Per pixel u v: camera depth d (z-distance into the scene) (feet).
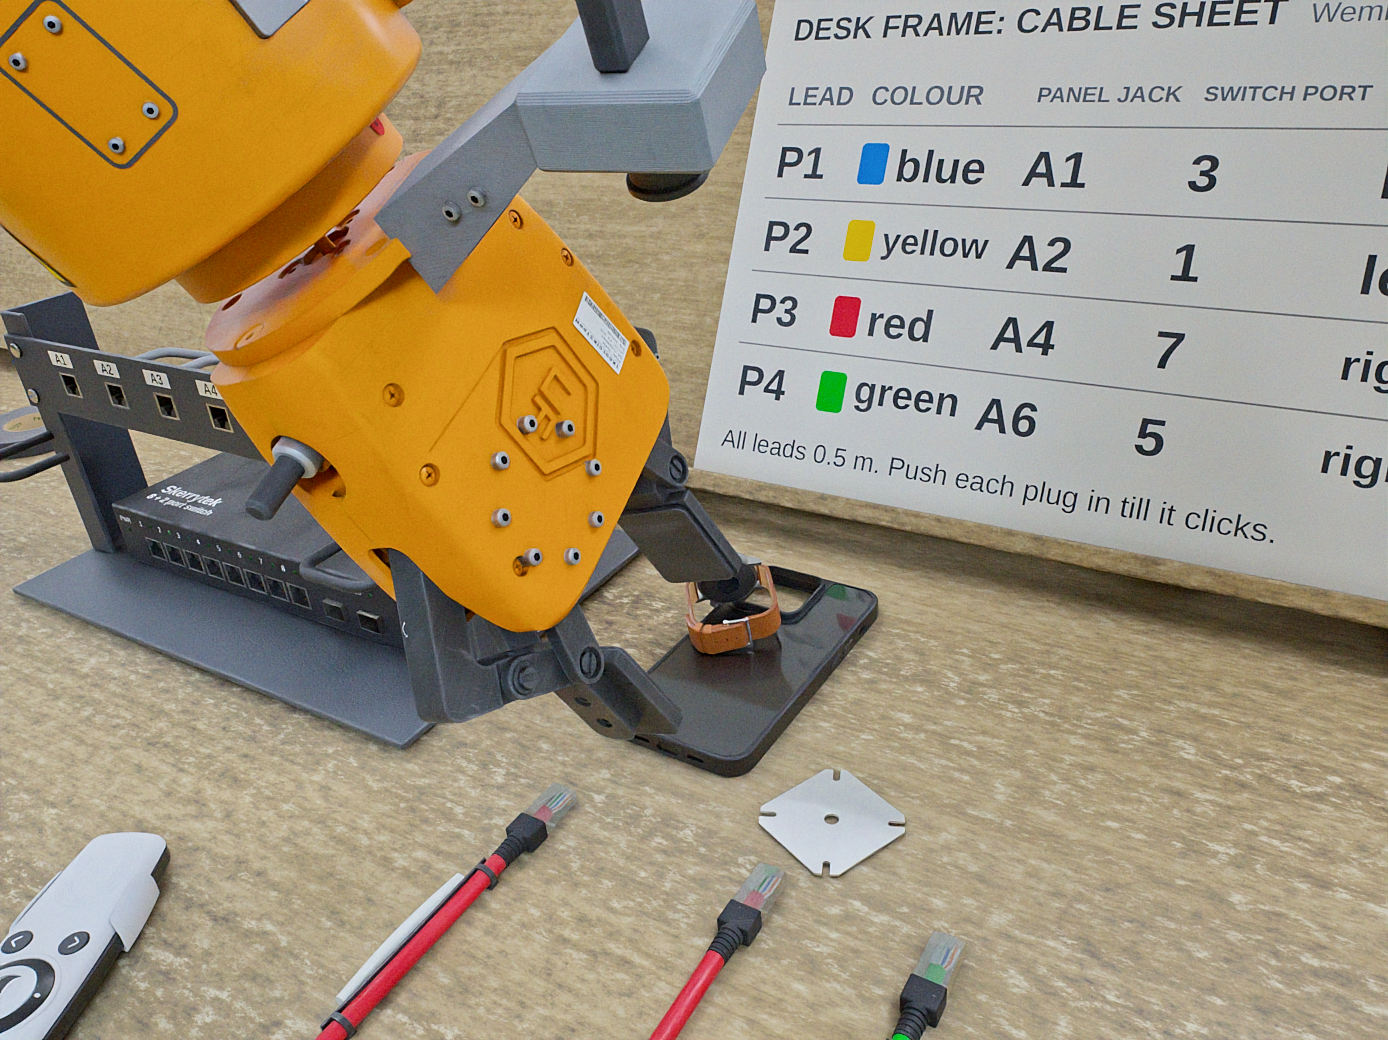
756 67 0.661
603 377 0.990
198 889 1.410
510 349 0.892
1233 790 1.425
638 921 1.308
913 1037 1.117
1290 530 1.693
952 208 1.975
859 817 1.424
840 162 2.086
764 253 2.162
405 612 0.906
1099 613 1.808
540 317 0.928
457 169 0.699
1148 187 1.810
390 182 0.894
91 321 3.292
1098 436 1.838
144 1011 1.247
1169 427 1.784
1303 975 1.173
